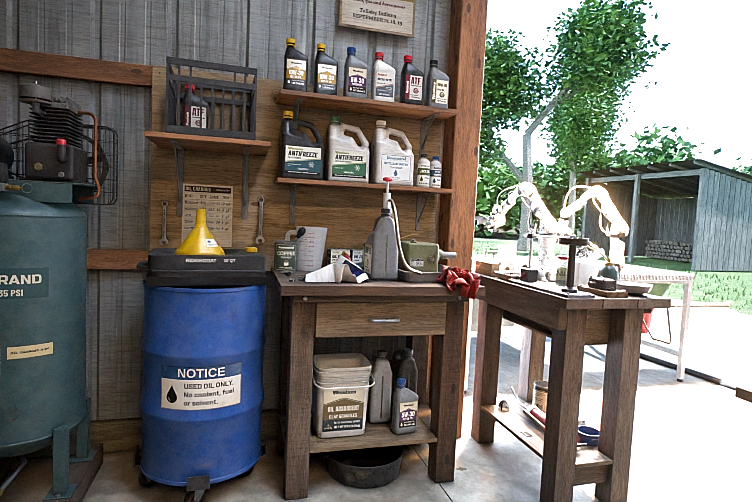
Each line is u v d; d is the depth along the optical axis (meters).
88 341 2.180
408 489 2.030
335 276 1.882
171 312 1.755
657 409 3.064
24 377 1.630
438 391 2.074
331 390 1.996
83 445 1.970
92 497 1.871
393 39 2.453
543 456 1.954
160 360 1.780
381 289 1.867
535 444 2.056
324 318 1.873
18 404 1.627
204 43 2.212
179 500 1.878
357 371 2.014
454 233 2.433
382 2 2.375
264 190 2.283
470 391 3.225
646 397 3.272
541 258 3.296
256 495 1.935
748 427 2.849
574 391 1.871
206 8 2.203
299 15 2.316
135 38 2.134
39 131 1.681
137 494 1.904
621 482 1.970
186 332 1.755
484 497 1.998
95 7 2.100
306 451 1.916
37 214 1.618
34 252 1.620
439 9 2.504
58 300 1.694
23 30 2.019
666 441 2.608
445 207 2.472
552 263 3.287
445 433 2.078
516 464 2.283
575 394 1.874
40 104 1.641
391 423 2.195
